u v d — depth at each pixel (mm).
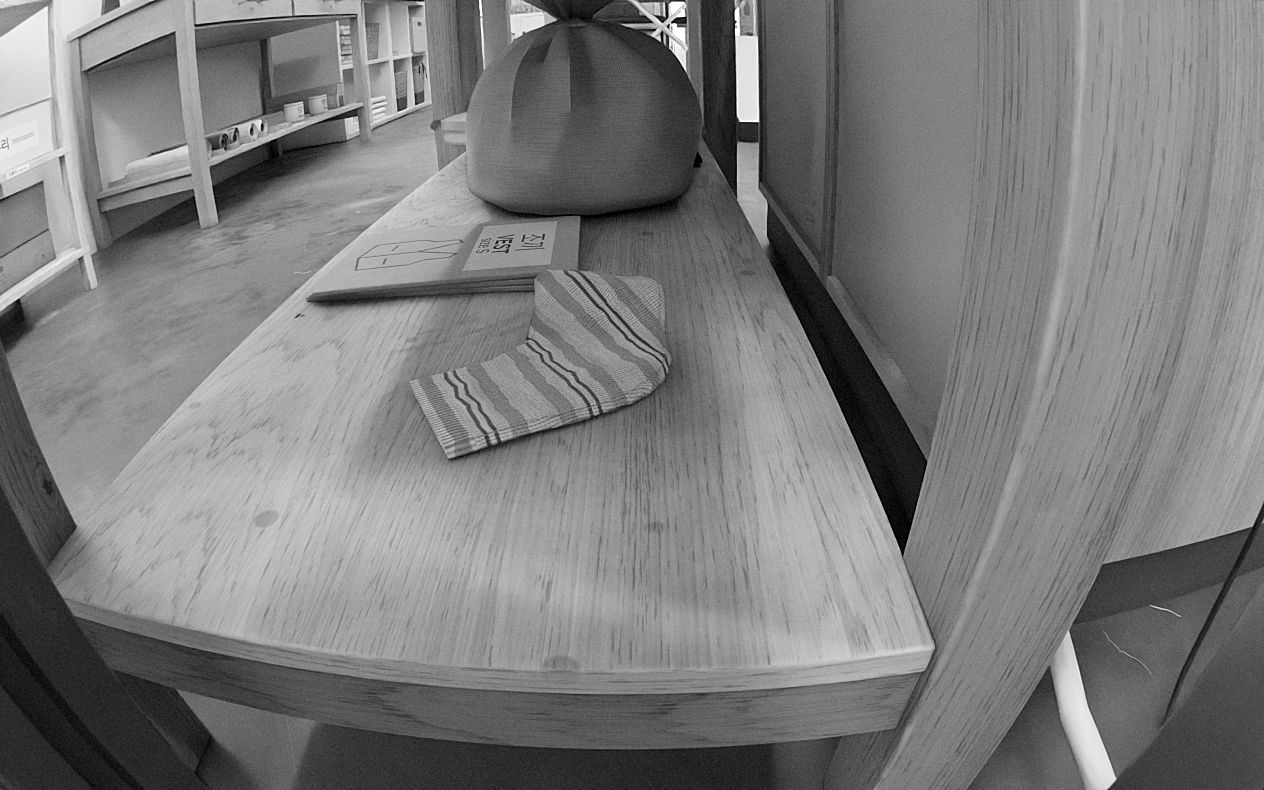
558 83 623
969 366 204
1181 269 140
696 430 355
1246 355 293
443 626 243
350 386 412
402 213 791
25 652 94
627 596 256
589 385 377
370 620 245
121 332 1083
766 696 235
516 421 353
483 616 248
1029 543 187
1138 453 170
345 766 377
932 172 484
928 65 457
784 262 1140
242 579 261
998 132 167
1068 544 188
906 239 558
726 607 248
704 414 368
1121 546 368
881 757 264
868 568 259
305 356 454
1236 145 232
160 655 251
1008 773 337
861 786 286
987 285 187
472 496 313
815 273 922
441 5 1049
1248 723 101
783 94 1022
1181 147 123
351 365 437
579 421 367
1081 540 187
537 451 344
